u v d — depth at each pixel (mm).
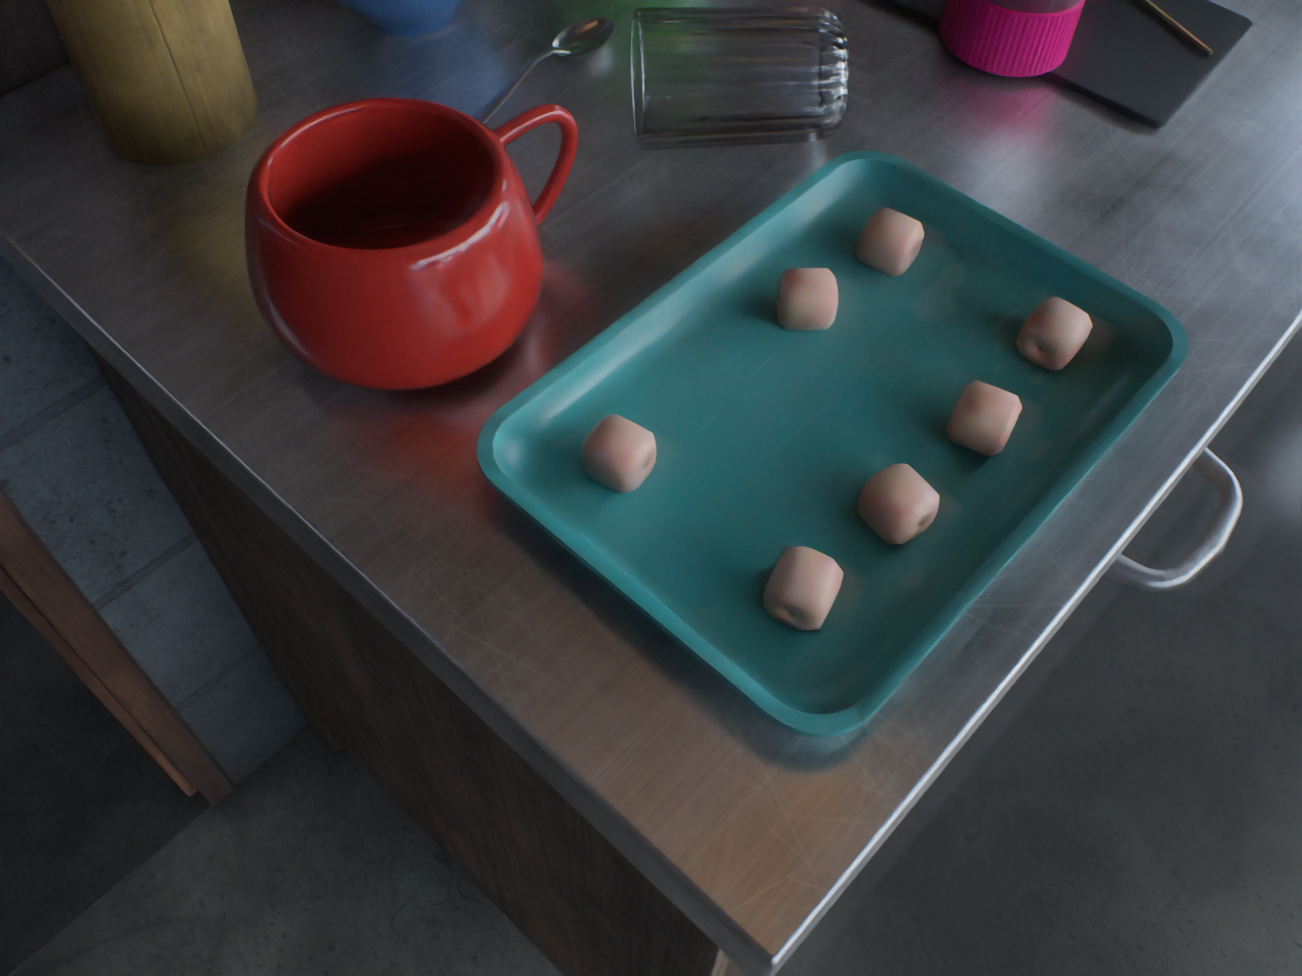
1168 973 1120
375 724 856
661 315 484
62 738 1232
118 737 1235
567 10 639
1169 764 1251
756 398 473
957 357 489
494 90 594
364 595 435
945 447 460
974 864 1181
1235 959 1129
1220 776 1244
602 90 597
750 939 351
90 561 847
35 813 1182
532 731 388
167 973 1095
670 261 524
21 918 1118
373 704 800
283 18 627
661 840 367
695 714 393
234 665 1072
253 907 1135
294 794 1204
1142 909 1157
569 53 611
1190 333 506
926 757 386
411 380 453
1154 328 486
